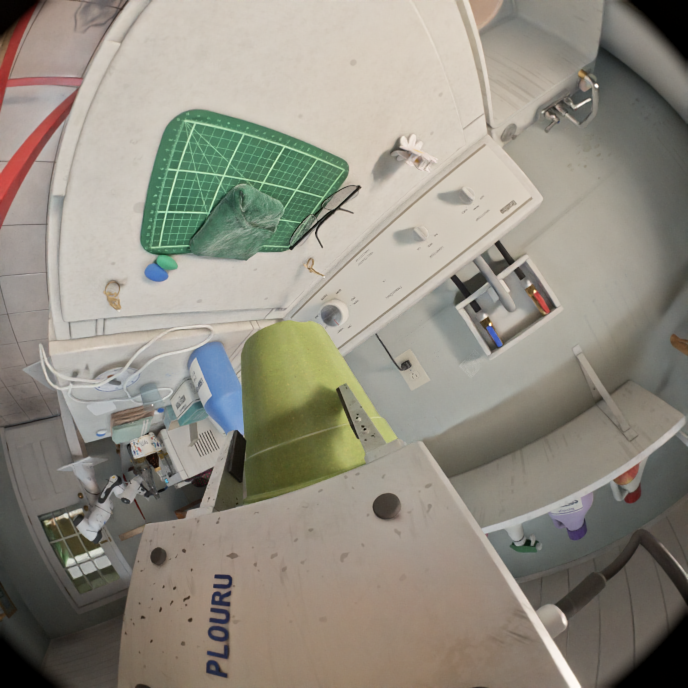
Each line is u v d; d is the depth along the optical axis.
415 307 0.723
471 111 0.279
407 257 0.514
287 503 0.055
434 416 0.721
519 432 0.576
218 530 0.051
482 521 0.407
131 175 0.149
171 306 0.347
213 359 0.552
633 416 0.277
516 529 0.418
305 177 0.271
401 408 0.780
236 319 0.556
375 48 0.135
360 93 0.187
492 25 0.247
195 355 0.553
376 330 0.624
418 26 0.111
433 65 0.165
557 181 0.430
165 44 0.065
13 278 0.549
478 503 0.479
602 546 0.341
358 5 0.083
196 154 0.171
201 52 0.087
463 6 0.104
